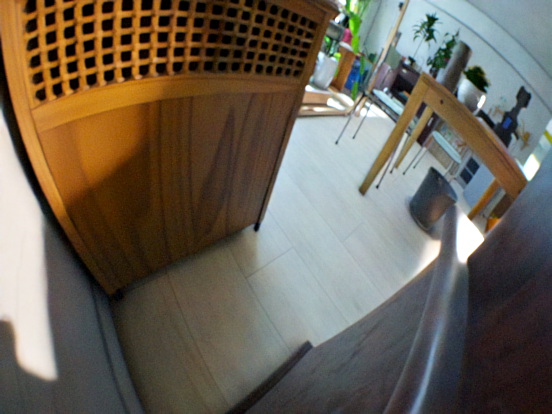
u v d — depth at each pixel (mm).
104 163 246
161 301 504
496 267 85
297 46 393
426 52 2755
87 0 109
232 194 554
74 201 225
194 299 554
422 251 1135
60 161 178
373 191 1352
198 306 546
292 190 1044
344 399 139
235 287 632
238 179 534
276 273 721
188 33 238
